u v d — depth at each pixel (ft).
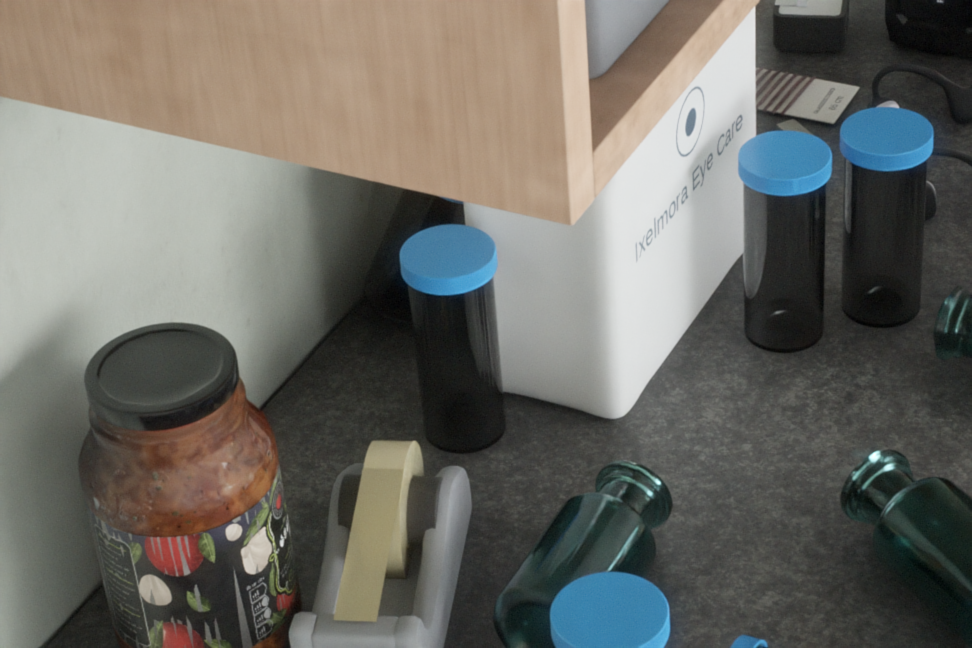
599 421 3.968
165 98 2.751
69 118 3.386
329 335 4.245
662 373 4.062
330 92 2.623
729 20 2.860
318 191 4.090
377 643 3.327
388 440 3.622
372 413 4.031
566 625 3.051
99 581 3.736
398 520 3.512
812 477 3.812
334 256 4.195
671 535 3.723
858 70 4.835
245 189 3.868
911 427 3.896
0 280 3.325
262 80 2.661
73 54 2.782
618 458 3.886
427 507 3.563
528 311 3.912
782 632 3.529
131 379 3.305
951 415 3.914
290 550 3.511
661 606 3.067
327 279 4.191
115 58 2.753
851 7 5.049
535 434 3.952
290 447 3.972
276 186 3.956
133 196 3.578
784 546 3.683
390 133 2.615
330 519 3.595
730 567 3.653
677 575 3.647
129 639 3.494
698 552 3.686
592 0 2.632
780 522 3.729
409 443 3.596
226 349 3.342
